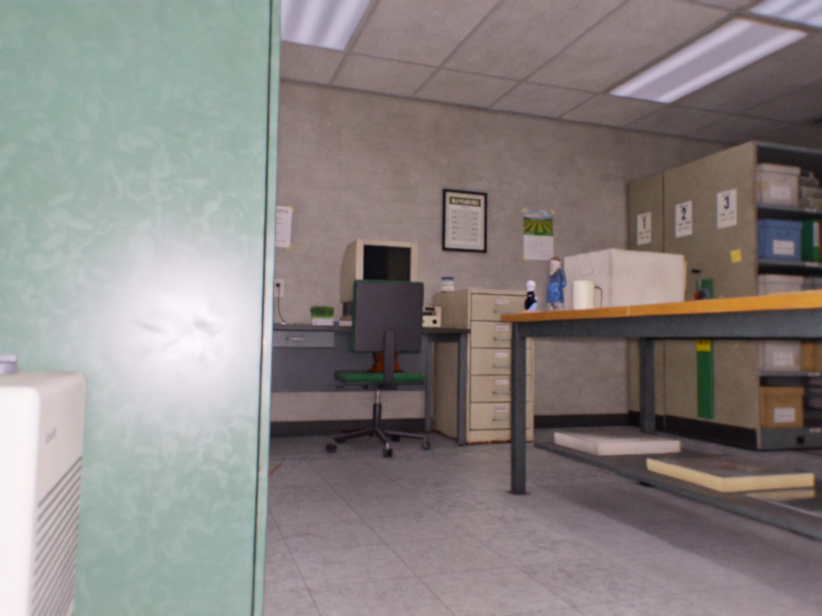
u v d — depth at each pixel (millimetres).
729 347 4368
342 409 4554
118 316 1088
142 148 1113
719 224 4482
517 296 4344
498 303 4292
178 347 1116
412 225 4793
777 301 1578
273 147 1188
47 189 1064
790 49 3993
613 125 5382
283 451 3825
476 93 4731
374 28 3778
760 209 4322
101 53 1100
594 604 1664
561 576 1855
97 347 1076
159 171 1120
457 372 4357
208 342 1132
